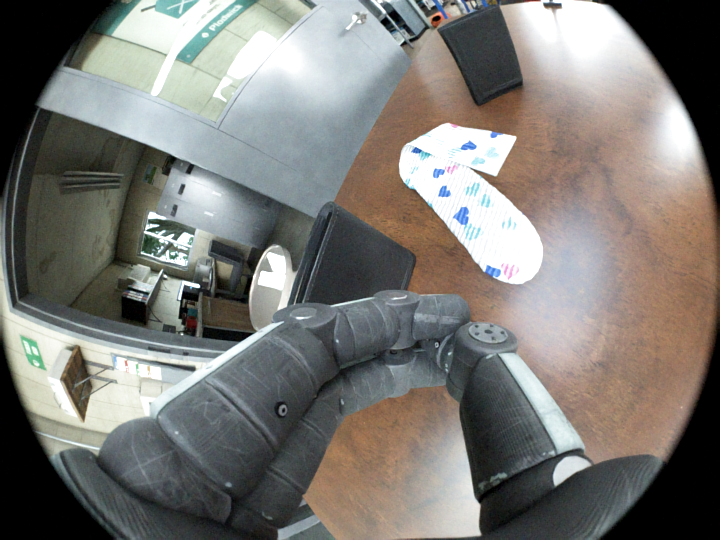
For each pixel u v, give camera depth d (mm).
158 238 2103
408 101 307
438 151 224
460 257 190
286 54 360
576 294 103
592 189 97
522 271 140
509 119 166
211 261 2730
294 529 303
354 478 187
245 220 2582
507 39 92
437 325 77
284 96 458
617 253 77
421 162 248
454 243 198
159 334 630
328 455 228
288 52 358
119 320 1039
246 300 3066
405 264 203
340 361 64
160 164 1701
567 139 113
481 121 195
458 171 206
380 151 321
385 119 339
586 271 99
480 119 196
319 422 53
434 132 229
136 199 1617
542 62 117
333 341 63
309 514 625
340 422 70
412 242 235
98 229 982
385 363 84
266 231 2878
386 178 293
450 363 73
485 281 167
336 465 213
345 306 73
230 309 1749
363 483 175
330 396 64
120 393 399
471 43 113
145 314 1272
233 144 477
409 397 185
